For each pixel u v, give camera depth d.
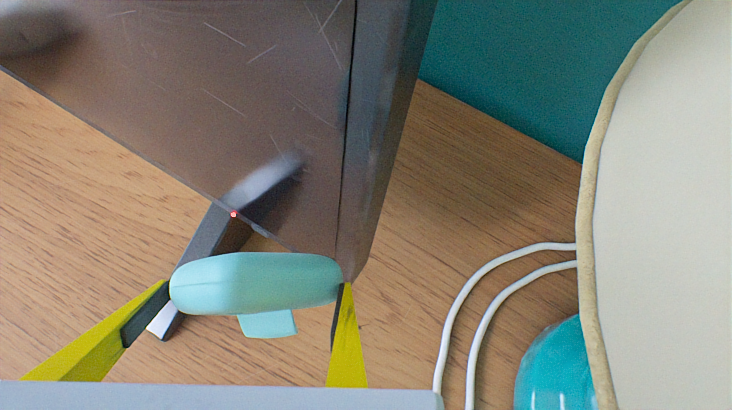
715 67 0.089
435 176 0.378
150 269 0.326
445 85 0.441
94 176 0.353
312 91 0.140
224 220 0.296
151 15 0.156
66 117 0.373
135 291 0.319
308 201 0.209
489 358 0.319
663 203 0.087
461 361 0.317
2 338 0.299
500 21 0.358
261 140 0.186
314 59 0.127
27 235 0.329
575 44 0.340
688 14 0.117
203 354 0.305
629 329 0.088
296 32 0.122
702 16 0.107
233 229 0.306
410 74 0.132
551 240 0.362
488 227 0.363
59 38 0.218
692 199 0.081
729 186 0.075
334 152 0.161
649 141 0.097
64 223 0.335
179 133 0.230
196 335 0.310
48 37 0.225
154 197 0.350
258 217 0.268
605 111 0.119
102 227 0.336
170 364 0.301
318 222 0.222
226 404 0.080
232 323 0.315
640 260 0.089
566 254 0.358
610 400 0.088
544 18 0.337
